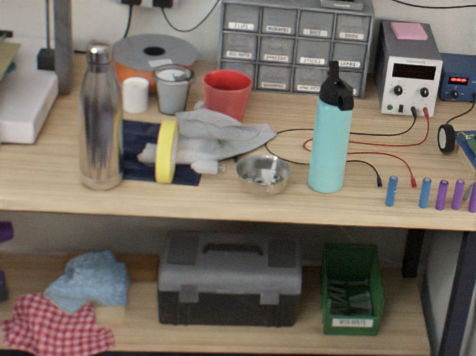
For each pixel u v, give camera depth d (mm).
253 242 2354
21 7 2162
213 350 2238
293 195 1800
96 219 2458
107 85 1615
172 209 1709
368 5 2157
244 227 2541
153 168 1803
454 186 1926
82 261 2349
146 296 2352
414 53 2122
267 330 2312
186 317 2259
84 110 1624
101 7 2191
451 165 2002
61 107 1957
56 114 1928
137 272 2383
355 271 2533
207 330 2278
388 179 1909
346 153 1815
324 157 1786
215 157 1845
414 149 2039
